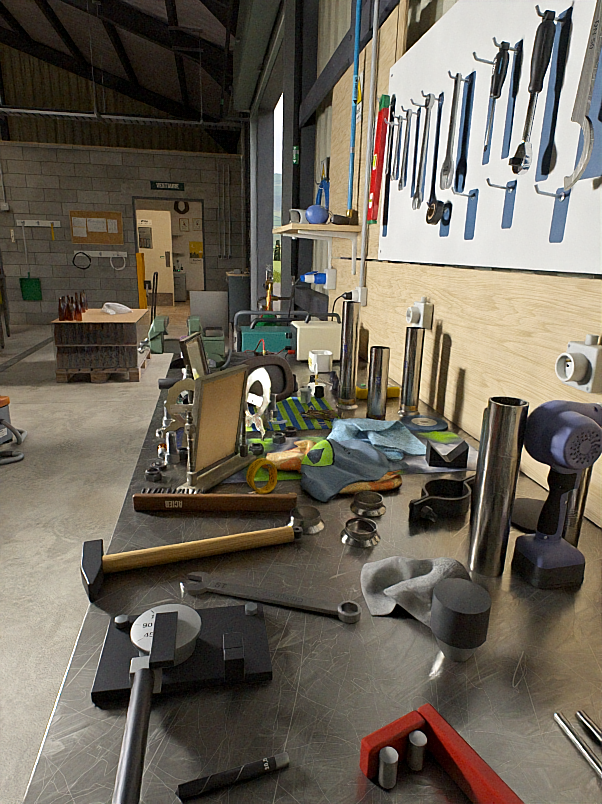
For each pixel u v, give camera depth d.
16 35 11.511
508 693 0.531
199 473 0.978
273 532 0.778
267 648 0.566
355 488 0.952
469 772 0.420
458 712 0.507
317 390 1.559
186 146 12.869
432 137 1.415
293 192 3.534
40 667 1.687
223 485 0.981
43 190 8.315
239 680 0.522
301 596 0.672
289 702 0.514
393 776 0.427
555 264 0.926
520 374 1.072
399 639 0.601
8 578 2.130
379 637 0.604
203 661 0.546
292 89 3.588
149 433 1.244
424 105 1.426
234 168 8.721
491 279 1.173
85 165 8.321
